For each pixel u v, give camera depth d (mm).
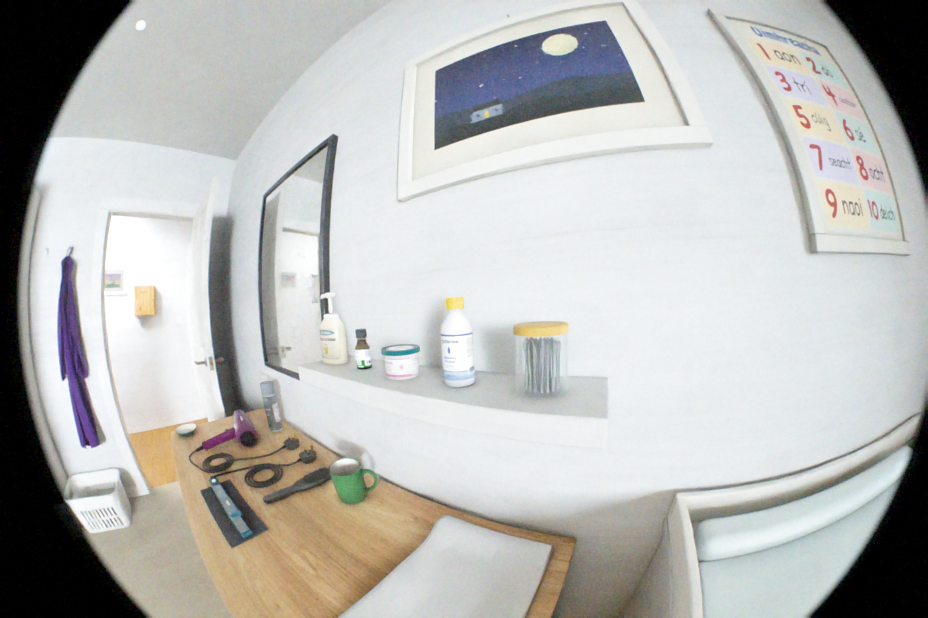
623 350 361
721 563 138
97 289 483
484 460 474
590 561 366
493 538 376
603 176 362
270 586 183
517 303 436
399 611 209
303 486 495
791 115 165
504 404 308
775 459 216
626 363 359
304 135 791
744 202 258
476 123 447
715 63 229
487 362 464
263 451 633
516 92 406
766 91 179
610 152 348
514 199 431
